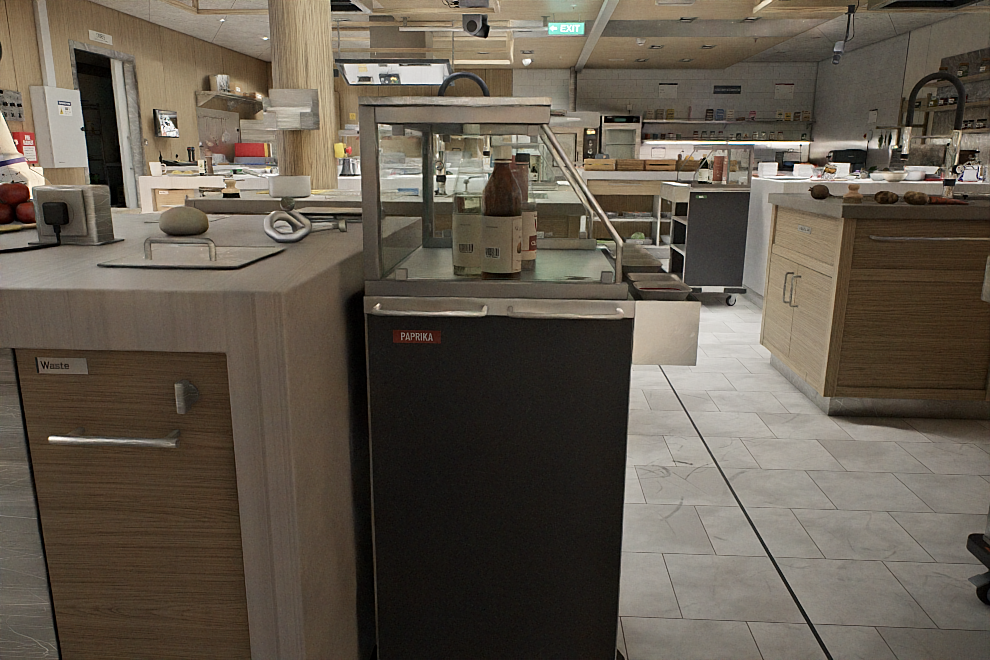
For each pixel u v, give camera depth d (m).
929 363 3.042
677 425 3.033
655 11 7.255
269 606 1.004
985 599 1.812
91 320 0.922
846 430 2.990
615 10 7.218
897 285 2.974
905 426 3.039
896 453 2.761
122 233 1.533
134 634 1.063
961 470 2.615
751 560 2.024
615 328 1.156
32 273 1.023
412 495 1.244
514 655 1.306
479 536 1.255
